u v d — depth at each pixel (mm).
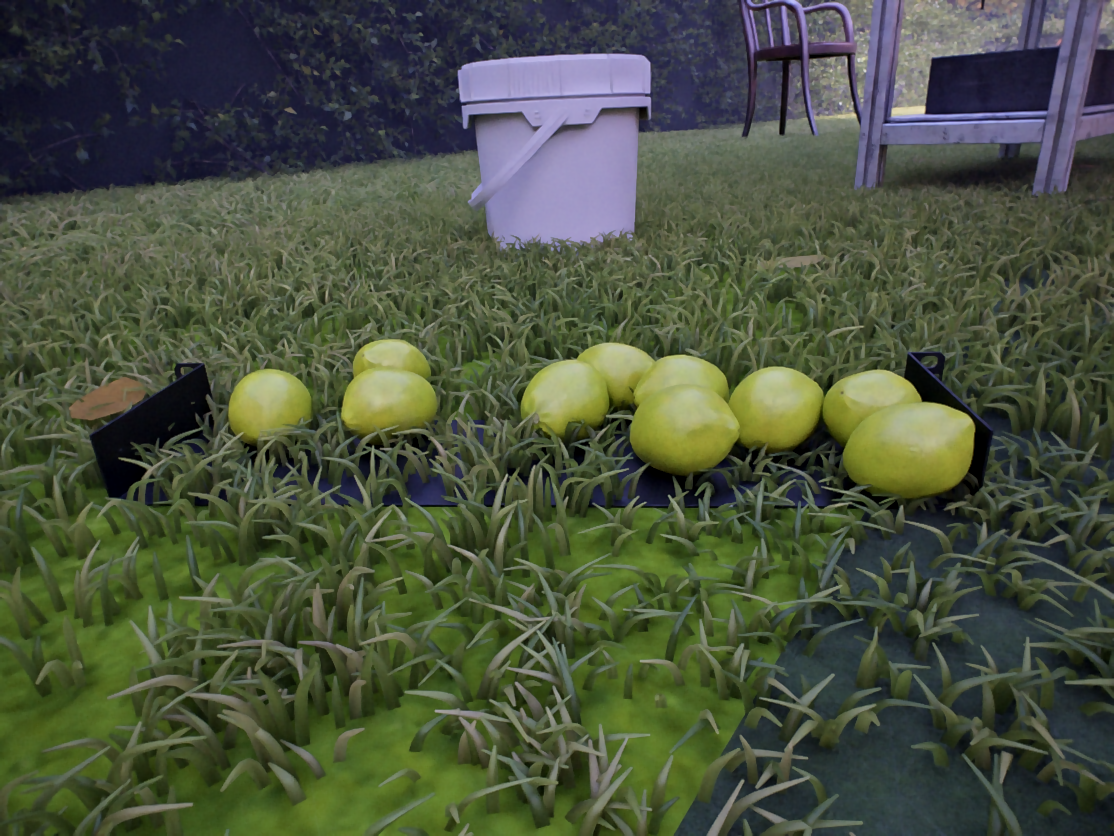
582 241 1009
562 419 424
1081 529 324
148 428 434
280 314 724
